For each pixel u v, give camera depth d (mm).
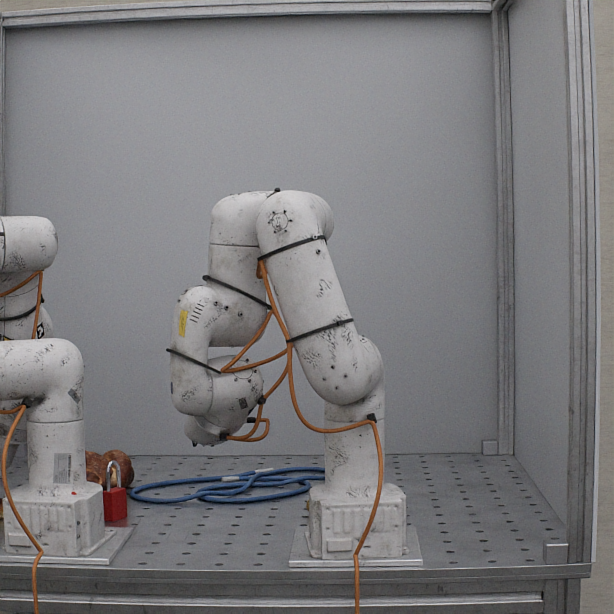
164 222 2236
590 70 1410
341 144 2213
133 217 2238
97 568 1475
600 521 2342
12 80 2231
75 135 2233
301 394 2246
